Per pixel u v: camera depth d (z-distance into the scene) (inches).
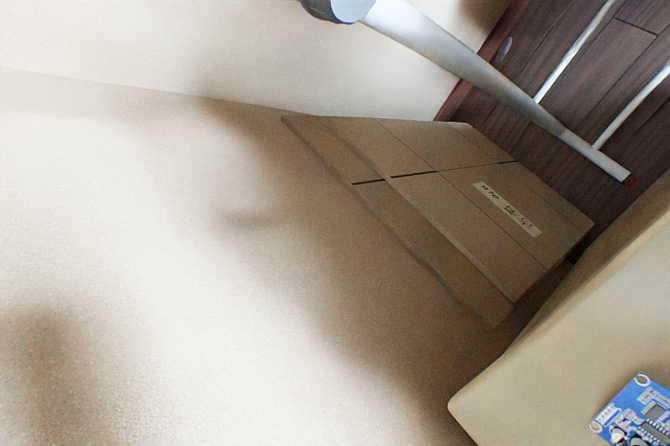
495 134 37.73
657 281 6.31
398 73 30.47
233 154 17.35
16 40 13.60
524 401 8.09
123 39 16.04
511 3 32.65
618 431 6.55
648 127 28.83
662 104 28.12
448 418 10.94
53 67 14.99
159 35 16.95
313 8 6.88
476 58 13.82
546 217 27.57
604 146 31.12
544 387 7.78
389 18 9.50
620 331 6.75
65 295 8.16
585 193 32.53
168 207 12.36
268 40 20.99
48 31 14.02
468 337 14.89
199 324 9.49
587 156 29.40
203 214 12.99
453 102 38.61
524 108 20.33
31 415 6.14
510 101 18.56
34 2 13.18
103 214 10.65
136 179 12.62
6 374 6.41
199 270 10.92
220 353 9.13
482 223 22.02
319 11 6.85
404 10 9.73
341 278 13.98
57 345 7.24
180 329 9.09
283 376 9.50
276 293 11.76
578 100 32.15
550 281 25.03
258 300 11.16
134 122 15.37
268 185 16.68
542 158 34.85
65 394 6.64
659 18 27.78
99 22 14.94
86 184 11.22
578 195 32.95
